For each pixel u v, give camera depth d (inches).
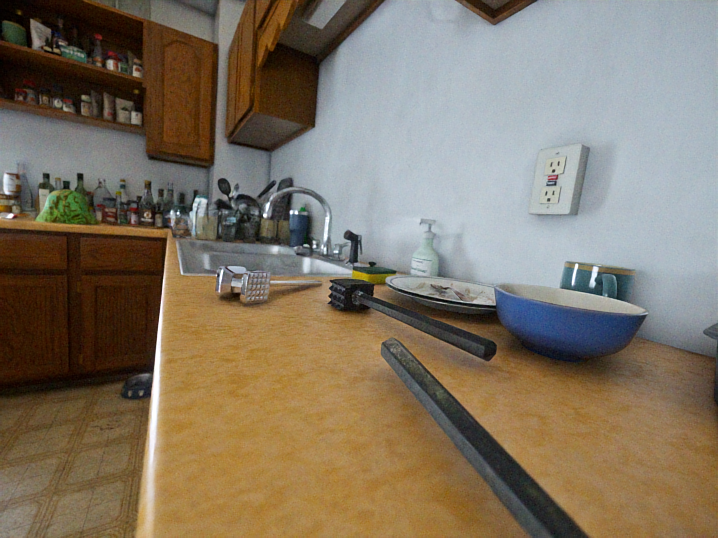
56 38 70.14
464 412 6.90
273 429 7.57
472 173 30.51
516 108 26.72
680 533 5.81
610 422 9.37
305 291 23.07
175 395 8.56
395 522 5.47
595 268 17.61
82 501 43.59
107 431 57.41
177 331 13.08
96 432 56.89
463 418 6.76
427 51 36.23
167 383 9.11
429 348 14.00
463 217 31.35
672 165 18.34
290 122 65.11
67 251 63.99
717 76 16.88
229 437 7.15
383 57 43.81
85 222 65.93
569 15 23.26
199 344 12.02
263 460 6.57
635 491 6.73
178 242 47.34
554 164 22.69
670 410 10.48
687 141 17.82
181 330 13.24
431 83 35.57
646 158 19.35
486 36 29.42
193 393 8.74
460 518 5.67
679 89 18.14
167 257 33.12
